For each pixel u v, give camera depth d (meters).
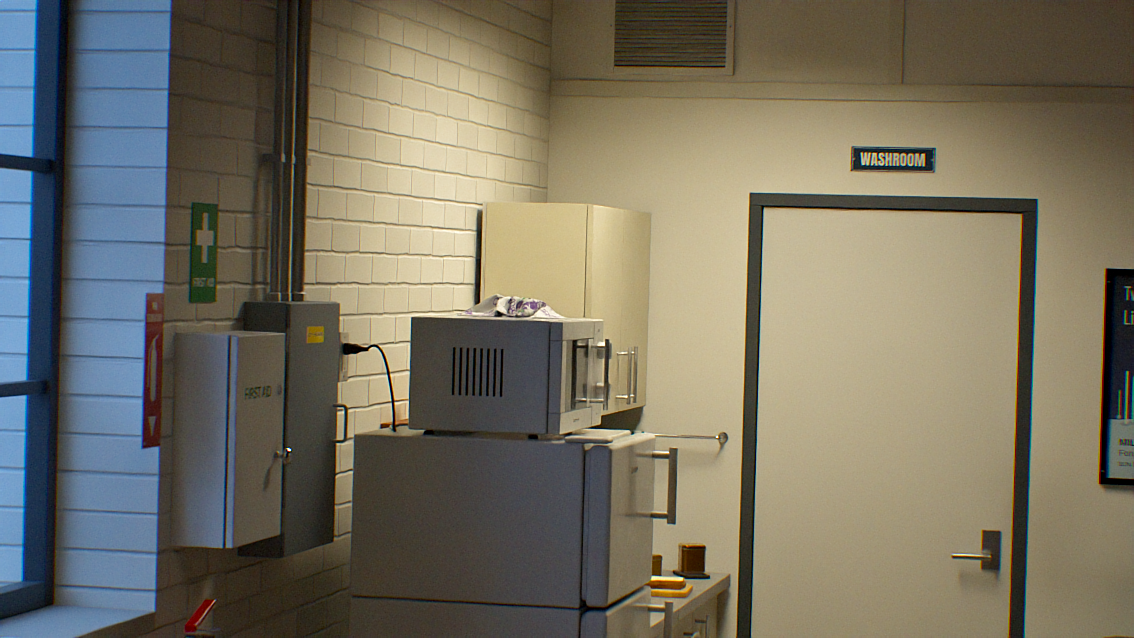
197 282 5.457
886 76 8.312
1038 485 8.226
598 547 6.057
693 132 8.441
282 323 5.727
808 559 8.389
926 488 8.309
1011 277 8.247
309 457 5.885
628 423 8.495
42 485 5.286
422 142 7.087
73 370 5.317
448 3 7.299
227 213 5.627
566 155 8.529
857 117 8.332
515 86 8.079
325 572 6.371
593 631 6.061
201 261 5.476
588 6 8.508
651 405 8.479
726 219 8.422
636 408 8.489
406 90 6.922
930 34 8.281
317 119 6.204
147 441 5.210
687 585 7.896
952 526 8.293
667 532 8.472
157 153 5.275
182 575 5.431
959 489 8.287
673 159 8.456
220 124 5.568
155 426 5.250
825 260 8.368
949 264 8.287
